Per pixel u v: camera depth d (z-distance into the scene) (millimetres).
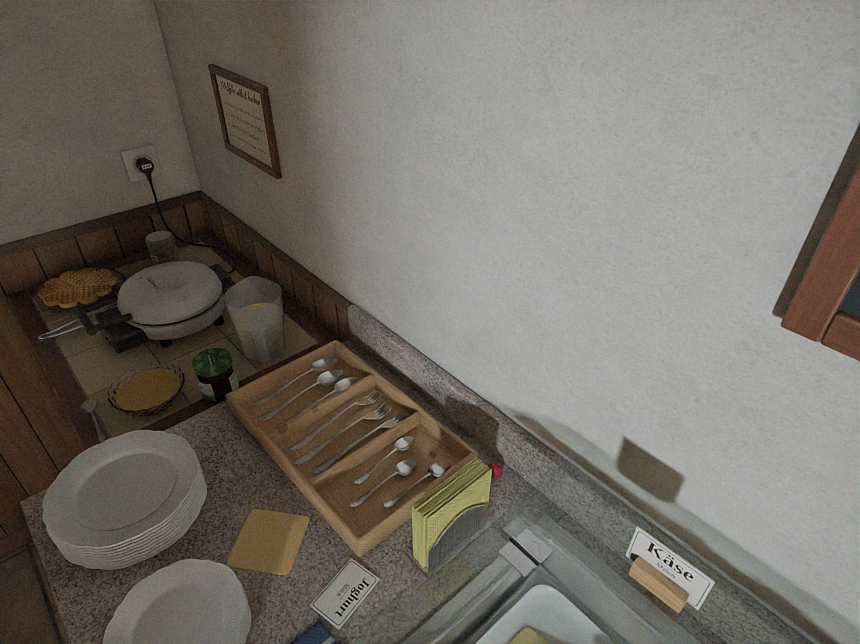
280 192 1256
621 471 783
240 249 1594
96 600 767
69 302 1346
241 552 823
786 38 444
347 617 751
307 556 822
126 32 1361
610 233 641
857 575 579
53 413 1668
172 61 1430
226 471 942
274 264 1440
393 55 796
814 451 561
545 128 651
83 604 763
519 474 940
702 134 521
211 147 1463
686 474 697
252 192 1376
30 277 1460
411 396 1091
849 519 562
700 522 711
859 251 443
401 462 944
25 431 1636
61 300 1352
